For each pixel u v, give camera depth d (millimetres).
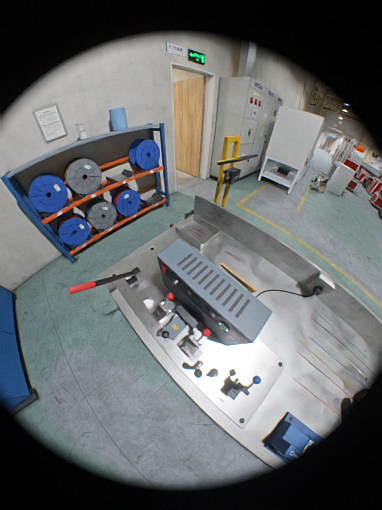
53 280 1542
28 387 790
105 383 935
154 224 2129
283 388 333
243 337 272
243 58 1132
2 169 754
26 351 997
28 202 1084
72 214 1541
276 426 262
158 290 560
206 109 1978
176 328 413
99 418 753
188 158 3065
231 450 609
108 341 1155
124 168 1744
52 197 1133
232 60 1319
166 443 669
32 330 1142
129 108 1233
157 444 662
